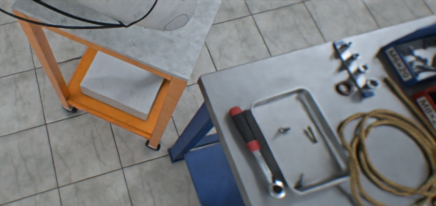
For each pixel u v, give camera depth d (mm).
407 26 916
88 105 1538
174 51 842
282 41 1911
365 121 806
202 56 1874
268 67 871
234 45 1900
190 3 639
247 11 1979
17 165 1656
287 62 876
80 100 1546
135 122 1512
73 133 1713
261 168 782
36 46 1068
